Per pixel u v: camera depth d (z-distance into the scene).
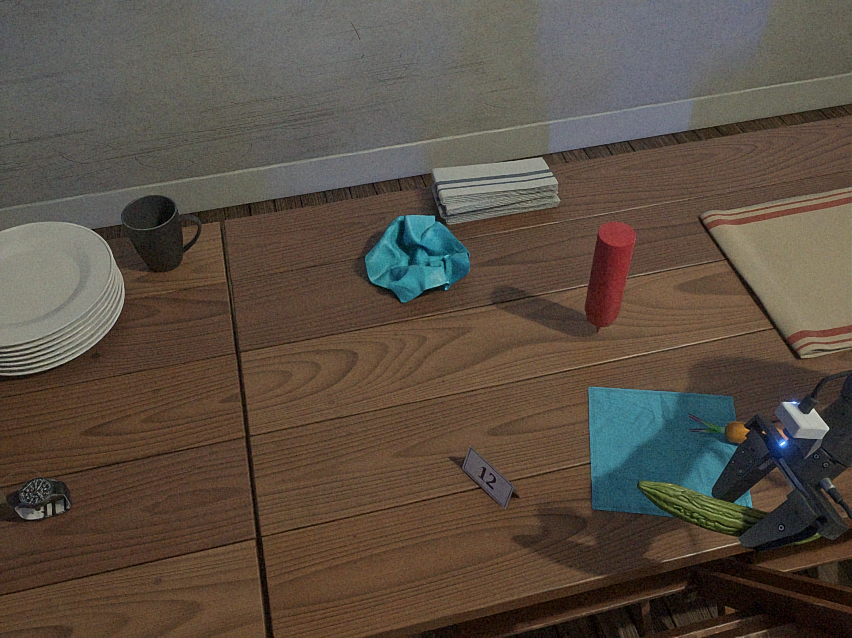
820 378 1.241
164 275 1.417
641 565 1.046
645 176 1.573
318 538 1.080
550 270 1.407
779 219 1.472
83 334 1.271
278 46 2.377
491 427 1.192
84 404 1.234
